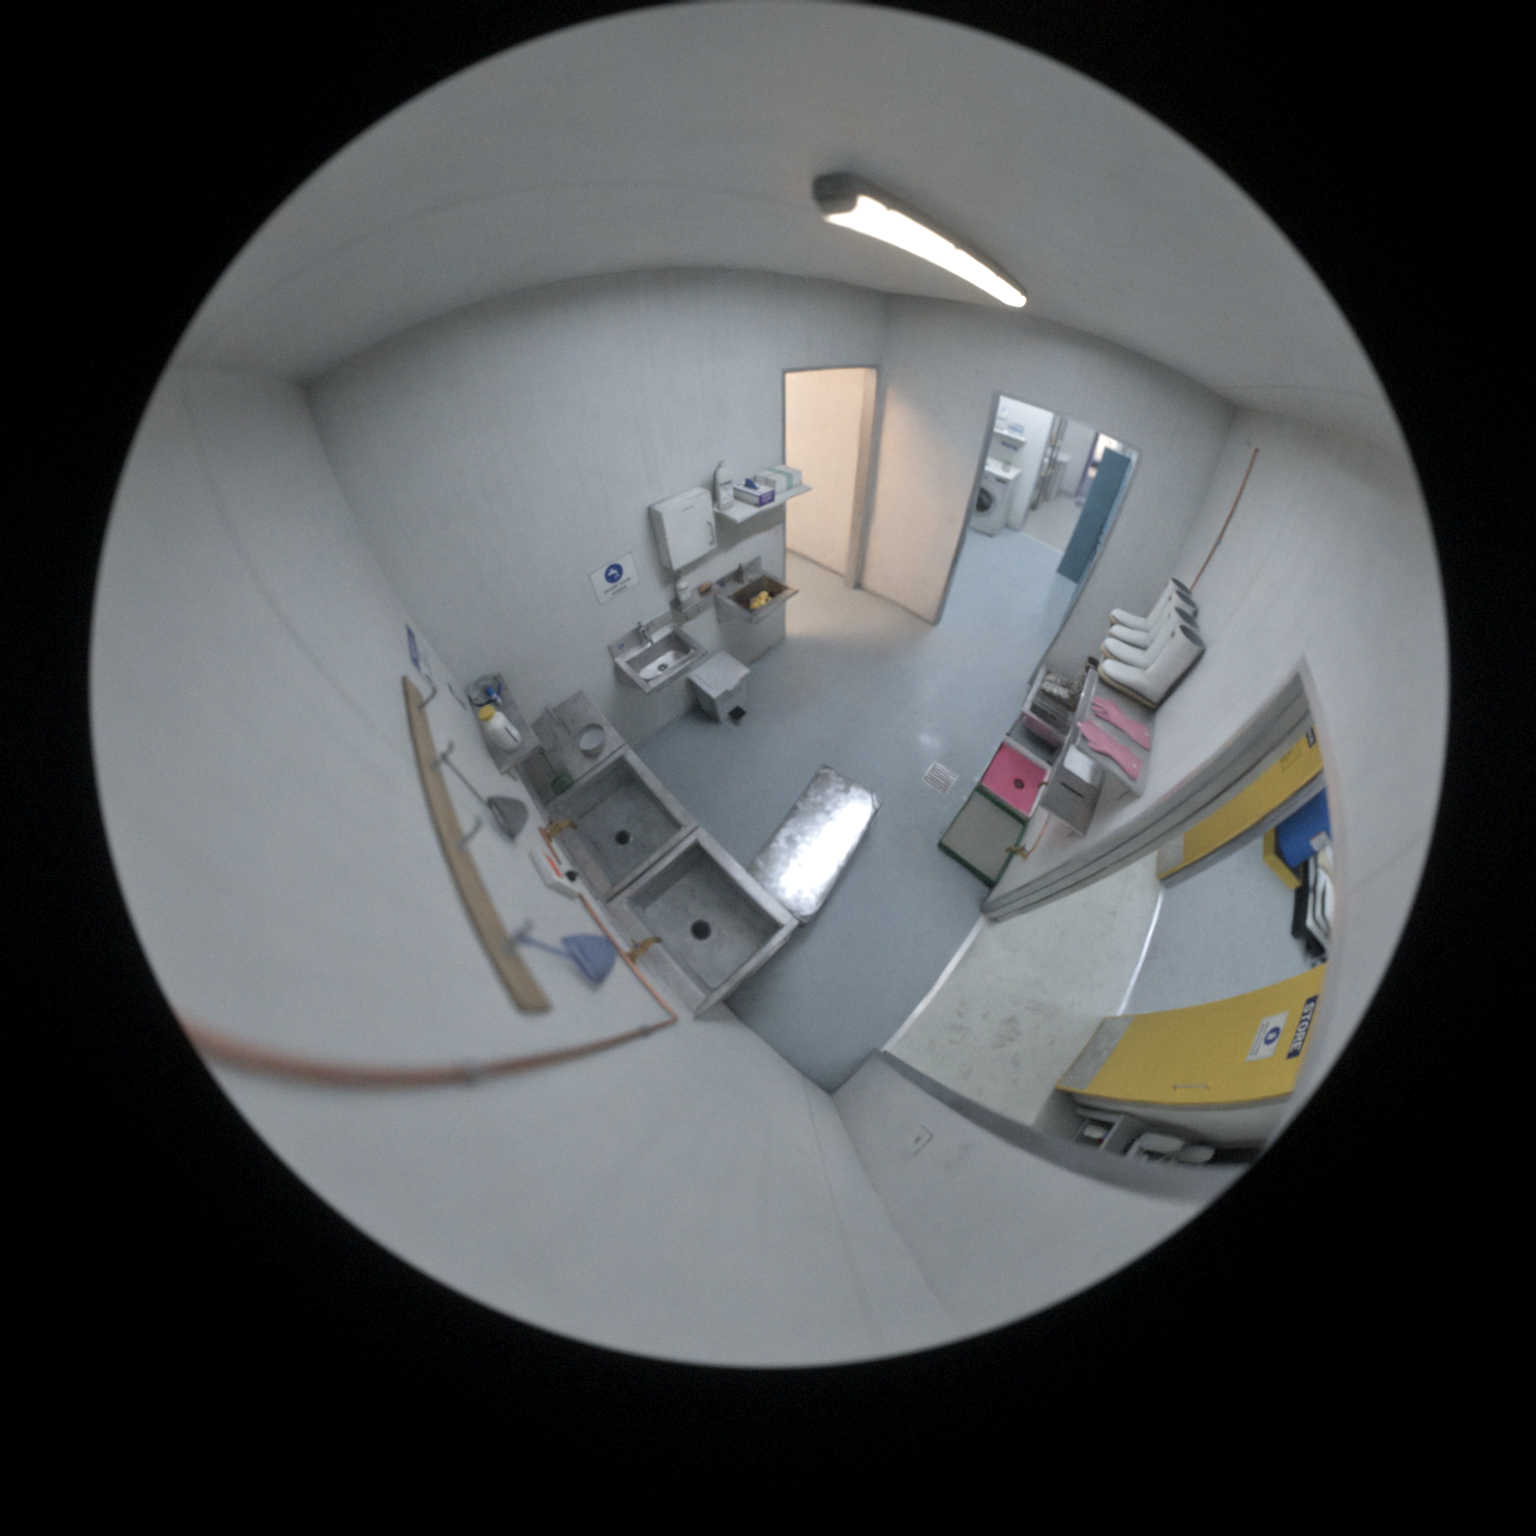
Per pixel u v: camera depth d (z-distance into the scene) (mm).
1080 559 3752
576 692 2067
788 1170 414
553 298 897
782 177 326
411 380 733
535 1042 338
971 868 2068
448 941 353
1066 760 1490
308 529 452
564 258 617
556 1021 428
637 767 1763
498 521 1299
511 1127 169
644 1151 270
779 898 1776
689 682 2803
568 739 1865
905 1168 485
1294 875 1177
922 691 3035
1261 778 1110
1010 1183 238
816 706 2970
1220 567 935
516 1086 233
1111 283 418
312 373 389
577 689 2078
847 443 3031
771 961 1845
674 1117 405
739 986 1755
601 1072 393
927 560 3181
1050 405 1730
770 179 334
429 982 258
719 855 1497
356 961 177
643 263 908
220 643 145
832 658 3288
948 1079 1309
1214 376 614
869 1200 386
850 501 3398
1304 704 352
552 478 1373
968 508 2623
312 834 220
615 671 2229
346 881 237
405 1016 185
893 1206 354
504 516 1307
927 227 447
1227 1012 498
